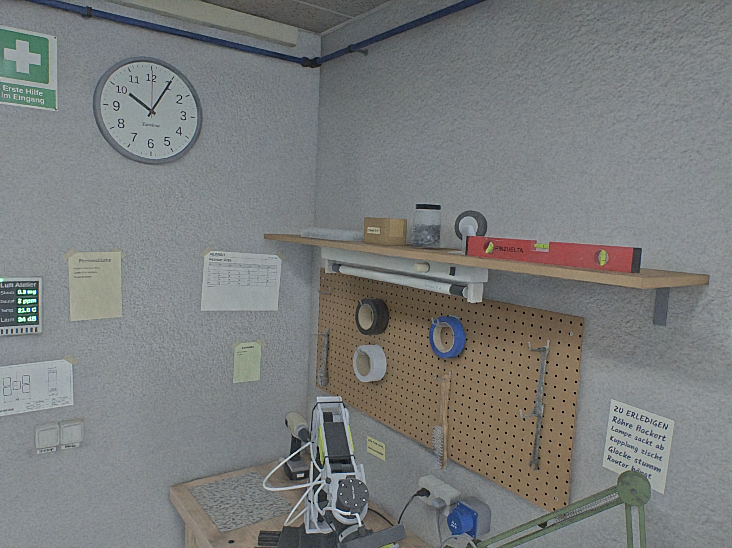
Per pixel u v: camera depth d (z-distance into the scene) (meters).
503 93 1.387
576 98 1.222
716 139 0.996
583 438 1.225
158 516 1.931
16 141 1.569
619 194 1.146
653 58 1.084
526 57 1.328
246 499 1.846
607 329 1.174
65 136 1.637
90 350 1.743
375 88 1.817
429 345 1.596
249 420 2.093
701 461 1.028
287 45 2.000
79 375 1.733
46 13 1.575
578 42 1.215
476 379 1.450
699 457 1.030
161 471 1.919
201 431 1.987
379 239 1.553
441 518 1.603
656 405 1.093
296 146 2.077
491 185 1.425
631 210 1.126
